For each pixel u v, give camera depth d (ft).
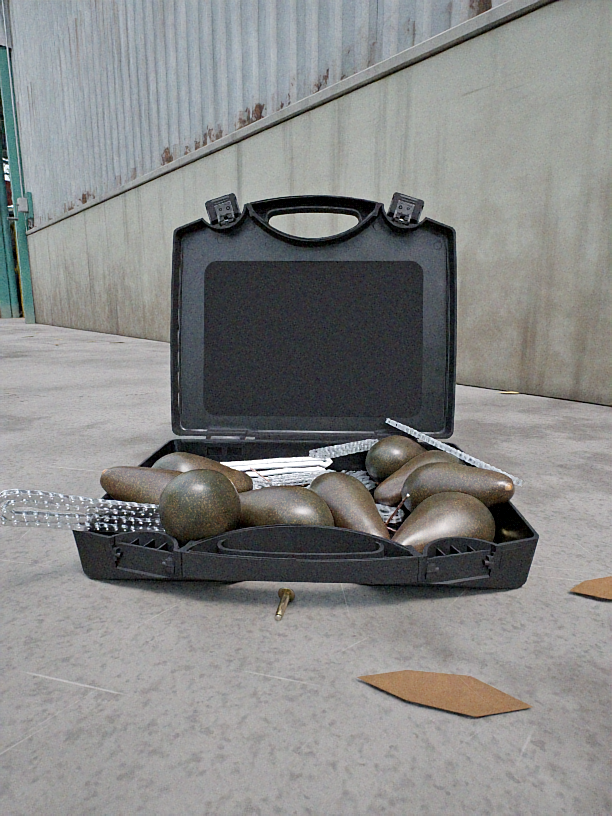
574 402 4.029
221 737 0.921
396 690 1.020
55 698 1.010
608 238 3.723
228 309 2.388
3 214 22.763
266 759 0.877
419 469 1.716
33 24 14.381
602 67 3.619
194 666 1.100
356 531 1.391
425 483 1.658
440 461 1.878
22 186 17.344
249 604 1.326
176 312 2.375
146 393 4.370
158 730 0.935
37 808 0.791
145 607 1.311
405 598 1.355
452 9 4.550
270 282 2.380
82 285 13.457
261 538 1.413
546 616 1.279
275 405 2.383
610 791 0.821
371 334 2.364
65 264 14.423
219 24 7.342
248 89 7.121
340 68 5.738
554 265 4.043
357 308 2.365
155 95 9.257
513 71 4.104
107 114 11.060
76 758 0.877
